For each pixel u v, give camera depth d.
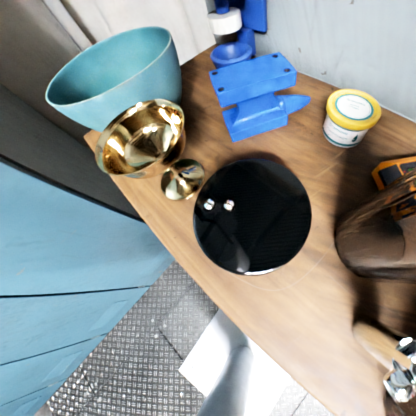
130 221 0.515
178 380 0.716
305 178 0.234
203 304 0.870
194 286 0.914
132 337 0.810
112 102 0.176
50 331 0.451
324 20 0.247
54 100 0.194
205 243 0.161
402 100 0.256
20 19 0.402
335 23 0.240
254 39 0.352
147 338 0.807
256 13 0.295
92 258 0.464
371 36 0.223
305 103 0.278
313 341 0.153
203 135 0.285
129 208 0.554
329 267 0.183
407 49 0.206
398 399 0.074
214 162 0.259
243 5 0.297
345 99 0.227
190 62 0.400
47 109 0.579
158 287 0.922
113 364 0.751
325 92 0.309
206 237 0.164
